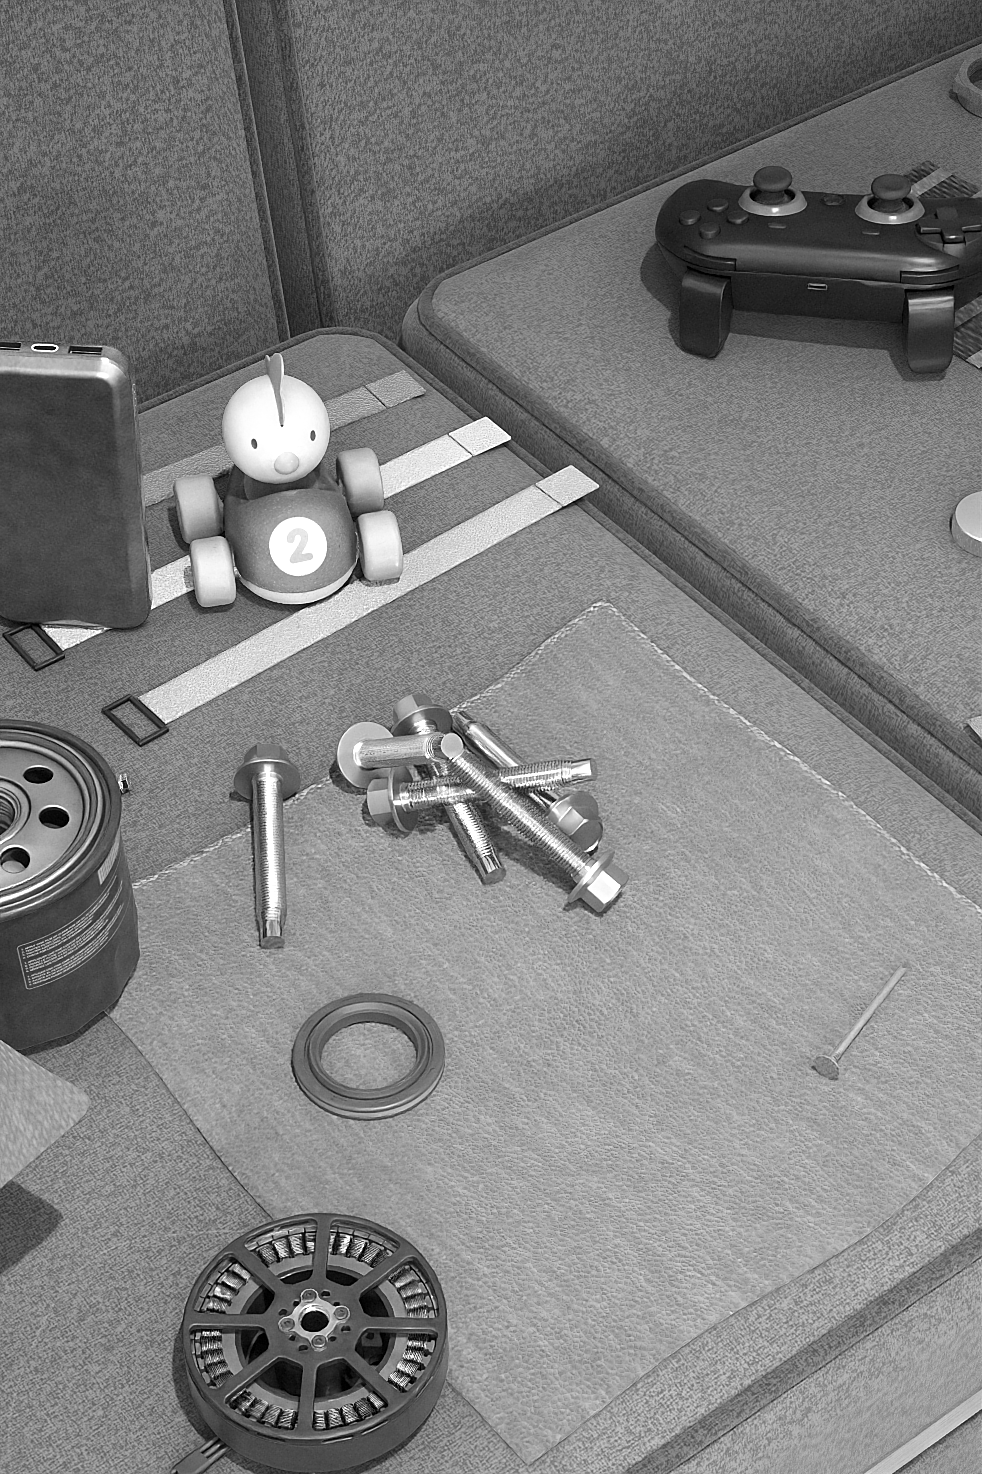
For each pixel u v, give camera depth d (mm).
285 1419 913
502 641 1219
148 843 1134
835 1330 973
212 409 1338
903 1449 1073
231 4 1365
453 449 1312
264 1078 1045
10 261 1349
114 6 1322
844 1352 975
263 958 1088
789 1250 988
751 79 1586
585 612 1230
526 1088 1041
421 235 1493
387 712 1188
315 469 1254
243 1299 948
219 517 1249
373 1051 1055
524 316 1389
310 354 1370
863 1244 993
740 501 1286
